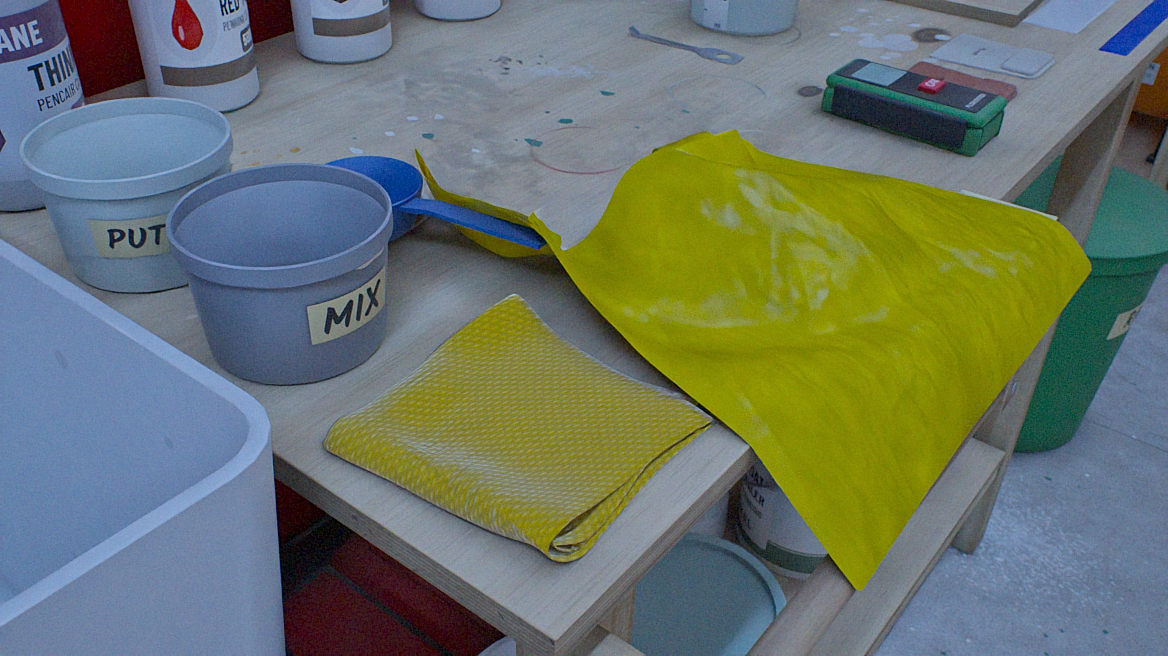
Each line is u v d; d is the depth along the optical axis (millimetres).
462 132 795
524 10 1017
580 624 434
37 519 656
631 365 567
